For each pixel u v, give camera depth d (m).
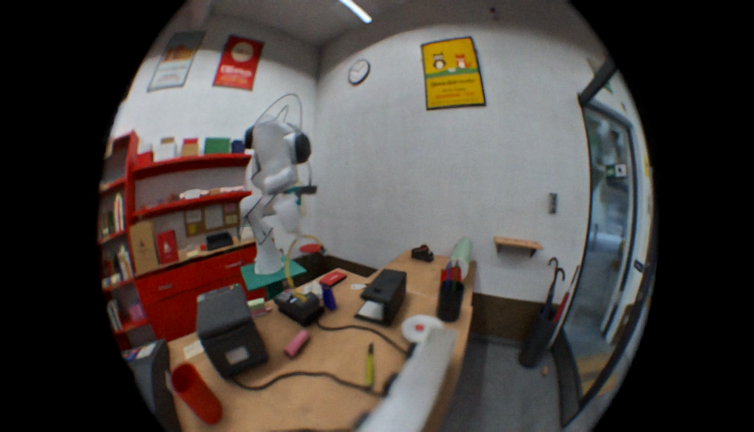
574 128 0.609
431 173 1.421
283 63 1.503
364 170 1.799
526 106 0.845
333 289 0.670
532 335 0.880
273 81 1.484
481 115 1.087
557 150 0.770
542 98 0.732
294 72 1.683
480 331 1.327
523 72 0.757
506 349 1.129
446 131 1.279
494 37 0.777
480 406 0.710
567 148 0.704
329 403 0.237
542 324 0.803
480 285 1.310
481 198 1.221
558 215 0.854
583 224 0.702
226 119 1.151
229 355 0.221
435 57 1.143
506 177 1.078
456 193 1.331
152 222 0.496
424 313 0.521
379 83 1.520
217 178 1.214
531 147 0.909
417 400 0.179
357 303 0.584
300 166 2.097
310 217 2.339
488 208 1.201
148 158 0.400
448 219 1.403
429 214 1.491
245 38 0.909
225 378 0.200
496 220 1.176
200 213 1.088
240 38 0.858
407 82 1.363
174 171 0.765
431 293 0.905
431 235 1.509
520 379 0.776
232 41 0.794
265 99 1.476
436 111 1.286
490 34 0.785
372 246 1.894
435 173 1.401
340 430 0.175
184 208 0.922
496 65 0.879
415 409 0.165
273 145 0.354
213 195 1.074
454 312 0.457
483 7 0.669
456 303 0.452
